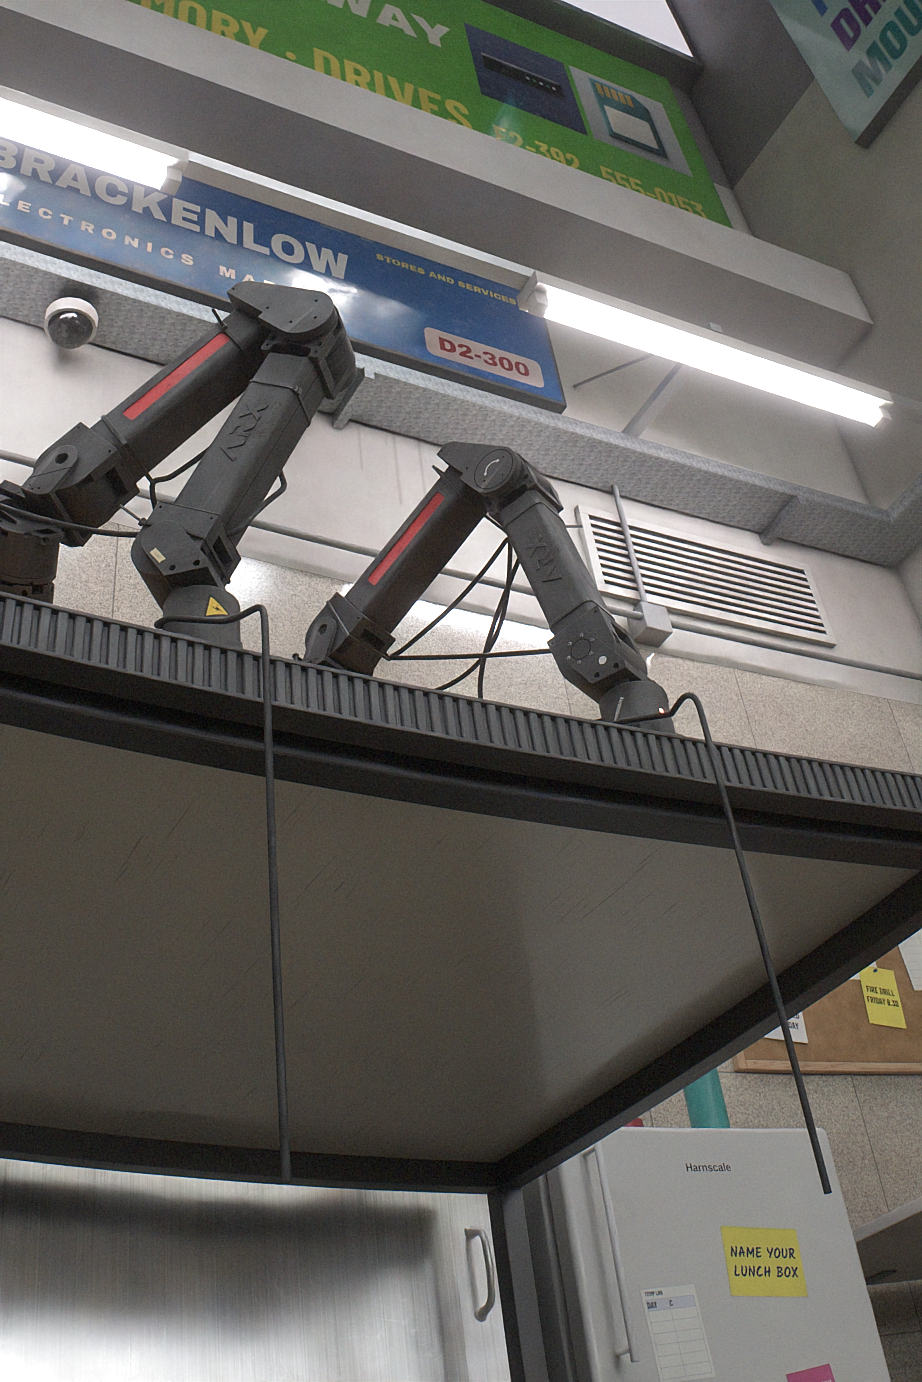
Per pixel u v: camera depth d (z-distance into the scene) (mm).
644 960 1382
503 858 1207
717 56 6972
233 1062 1458
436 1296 1736
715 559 4266
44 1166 1655
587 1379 1684
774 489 4379
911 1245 2349
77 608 3075
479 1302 1753
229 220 4357
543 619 3752
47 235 3896
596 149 5944
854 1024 3109
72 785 1072
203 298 4039
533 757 1060
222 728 996
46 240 3879
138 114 4394
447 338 4427
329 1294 1679
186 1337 1557
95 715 955
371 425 4036
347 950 1296
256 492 1204
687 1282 1843
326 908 1236
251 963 1297
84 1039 1390
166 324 3718
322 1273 1699
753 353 3972
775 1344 1811
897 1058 3079
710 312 5145
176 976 1304
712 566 4233
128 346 3752
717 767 1078
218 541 1156
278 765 1012
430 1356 1663
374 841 1165
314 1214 1762
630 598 3954
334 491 3758
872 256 5407
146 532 1133
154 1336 1542
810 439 5118
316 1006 1375
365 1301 1691
